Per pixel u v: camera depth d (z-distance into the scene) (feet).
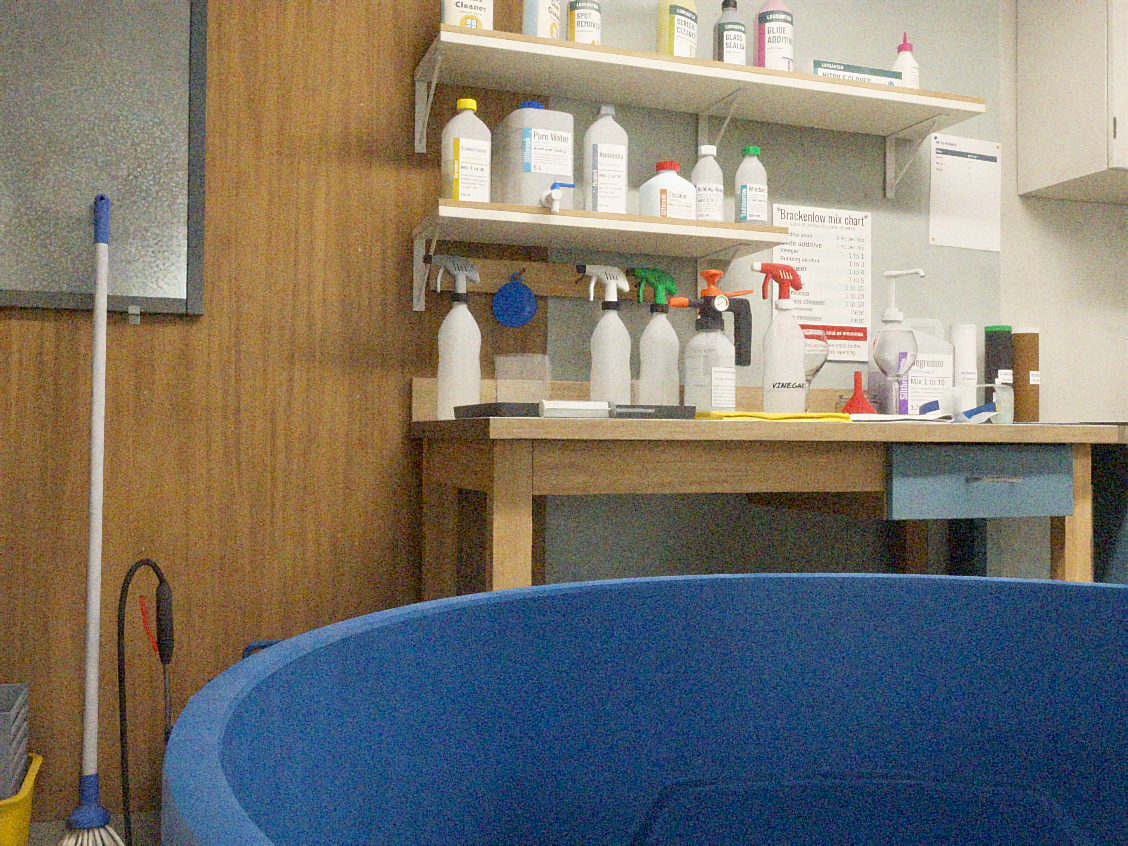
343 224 7.195
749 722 2.224
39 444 6.560
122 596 6.053
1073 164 8.486
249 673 1.285
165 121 6.794
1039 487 6.704
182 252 6.814
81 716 6.612
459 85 7.478
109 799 6.656
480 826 1.890
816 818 2.186
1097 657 2.138
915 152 8.319
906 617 2.251
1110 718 2.122
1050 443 6.978
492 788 1.916
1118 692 2.117
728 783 2.162
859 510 6.636
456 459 6.508
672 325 7.989
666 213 7.206
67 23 6.615
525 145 6.843
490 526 5.641
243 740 1.211
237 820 0.791
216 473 6.899
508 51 6.789
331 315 7.158
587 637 2.085
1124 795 2.103
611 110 7.275
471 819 1.873
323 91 7.167
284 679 1.390
